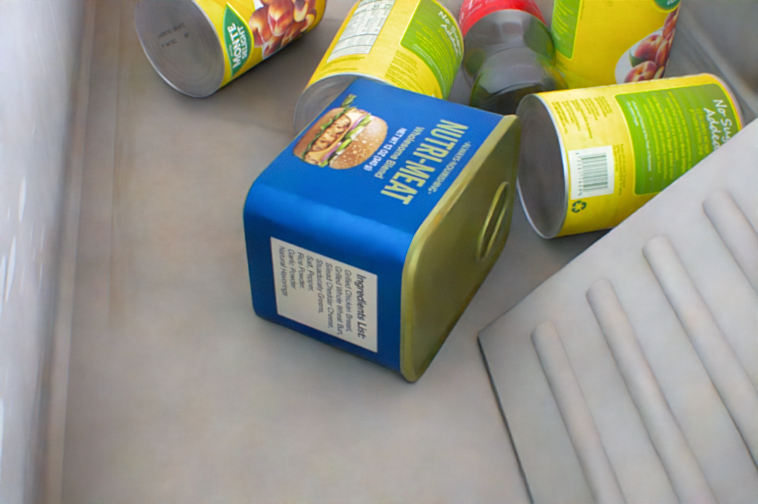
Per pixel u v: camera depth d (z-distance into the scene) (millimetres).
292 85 659
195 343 489
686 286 412
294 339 491
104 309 505
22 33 477
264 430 450
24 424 397
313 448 443
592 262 460
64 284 514
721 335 392
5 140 417
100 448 441
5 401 370
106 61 680
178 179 584
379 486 428
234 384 470
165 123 626
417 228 422
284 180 447
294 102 644
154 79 663
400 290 426
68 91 605
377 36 558
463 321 502
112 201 568
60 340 486
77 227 551
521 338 469
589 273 458
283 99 647
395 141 468
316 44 698
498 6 625
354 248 428
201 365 478
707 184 434
